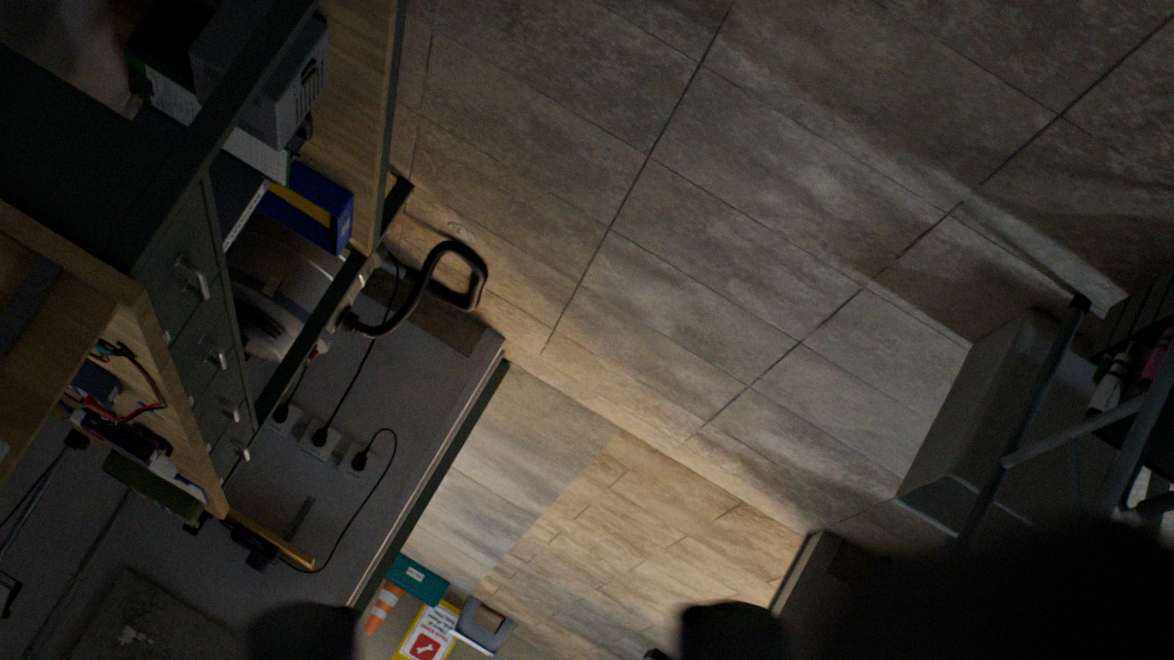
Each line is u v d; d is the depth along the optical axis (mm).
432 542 9114
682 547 5977
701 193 3208
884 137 2642
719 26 2616
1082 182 2439
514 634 10783
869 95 2553
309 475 4654
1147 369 2314
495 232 4044
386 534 4646
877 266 3075
